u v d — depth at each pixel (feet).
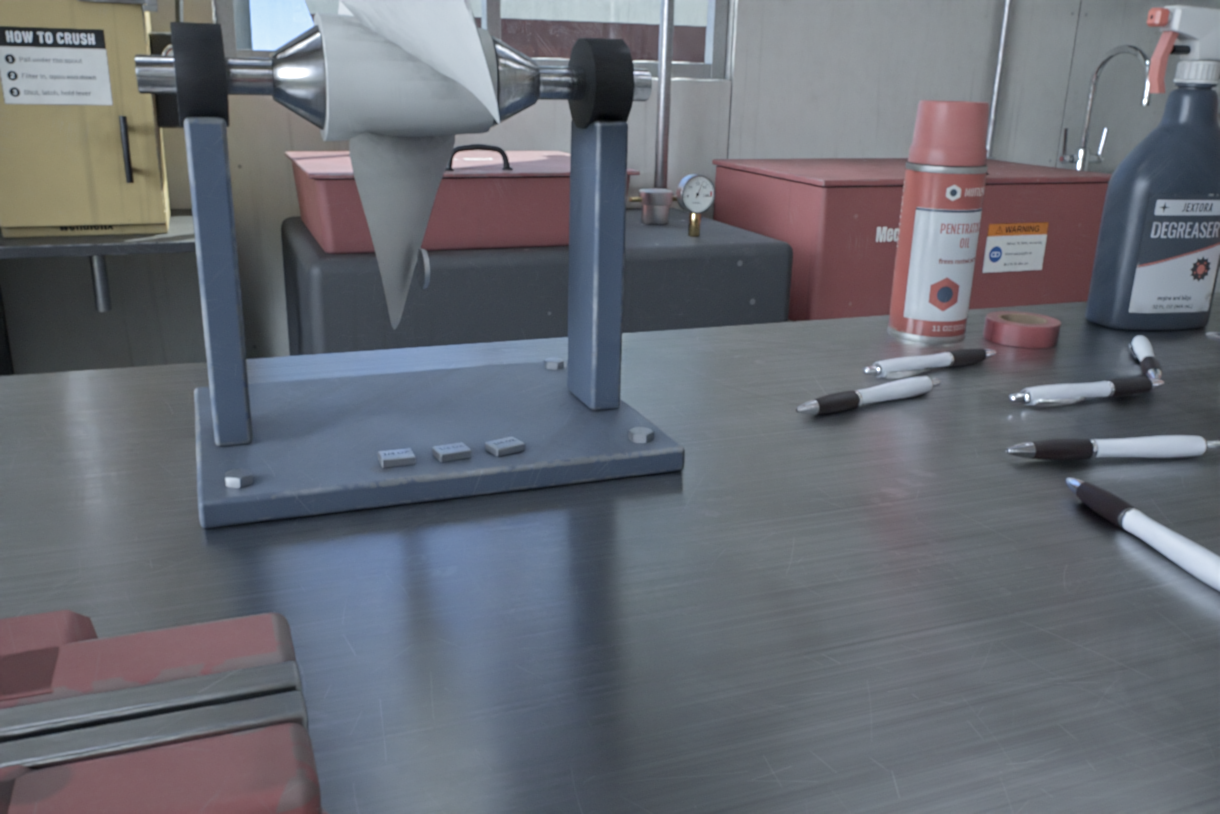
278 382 2.271
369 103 1.782
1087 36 9.659
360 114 1.790
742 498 1.845
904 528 1.740
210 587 1.484
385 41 1.777
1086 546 1.691
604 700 1.243
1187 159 3.032
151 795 0.454
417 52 1.774
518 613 1.436
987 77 9.394
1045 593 1.532
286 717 0.513
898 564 1.611
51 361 7.280
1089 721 1.228
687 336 2.965
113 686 0.534
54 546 1.595
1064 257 7.942
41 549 1.584
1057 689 1.291
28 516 1.696
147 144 5.872
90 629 0.596
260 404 2.122
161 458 1.957
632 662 1.324
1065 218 7.833
